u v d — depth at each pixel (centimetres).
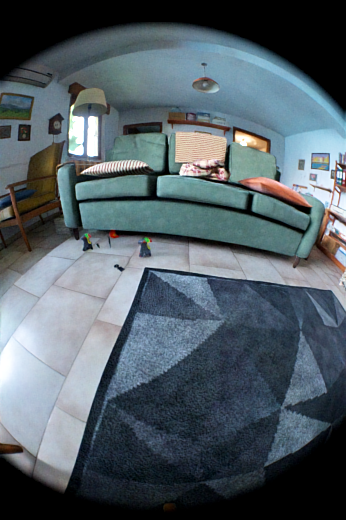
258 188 57.6
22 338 31.0
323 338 25.9
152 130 390.4
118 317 45.8
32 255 79.4
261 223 63.4
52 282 57.7
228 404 20.9
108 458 8.6
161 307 49.7
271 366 26.8
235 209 70.5
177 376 29.6
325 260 97.5
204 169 62.3
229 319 44.5
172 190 61.1
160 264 73.4
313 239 53.0
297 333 33.5
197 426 17.3
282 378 21.9
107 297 53.3
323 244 119.9
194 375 29.5
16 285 52.4
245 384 24.6
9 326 32.6
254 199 55.3
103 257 77.8
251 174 82.1
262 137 191.1
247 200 55.6
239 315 45.6
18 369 21.4
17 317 37.3
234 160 80.9
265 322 41.3
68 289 55.1
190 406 22.3
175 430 17.0
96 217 81.1
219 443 11.8
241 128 197.7
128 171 63.1
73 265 70.4
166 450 12.1
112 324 43.3
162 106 202.0
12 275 58.8
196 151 82.7
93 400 22.0
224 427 15.5
